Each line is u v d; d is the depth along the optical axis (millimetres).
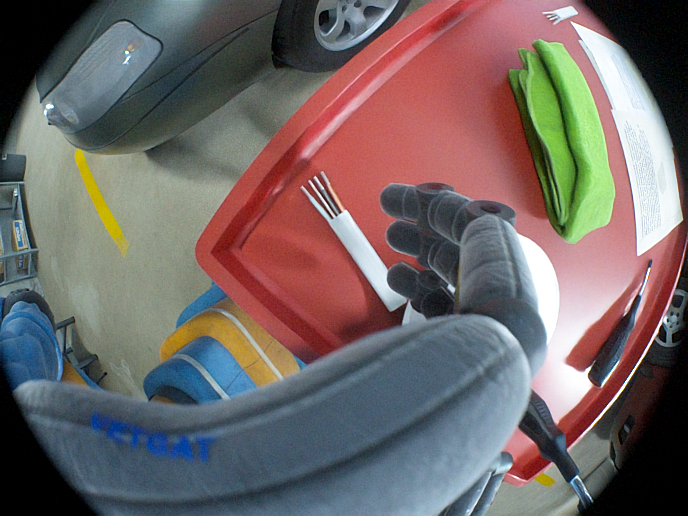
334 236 152
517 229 140
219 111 922
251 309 141
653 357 517
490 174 137
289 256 157
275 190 150
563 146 100
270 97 896
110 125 377
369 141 142
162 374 321
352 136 142
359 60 114
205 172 968
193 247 1024
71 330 1304
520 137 130
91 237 1106
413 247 110
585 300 139
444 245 98
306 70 699
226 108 917
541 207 135
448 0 98
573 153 97
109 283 1130
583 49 98
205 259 139
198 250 139
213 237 137
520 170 133
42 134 1085
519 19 107
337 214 146
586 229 110
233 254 158
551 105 97
